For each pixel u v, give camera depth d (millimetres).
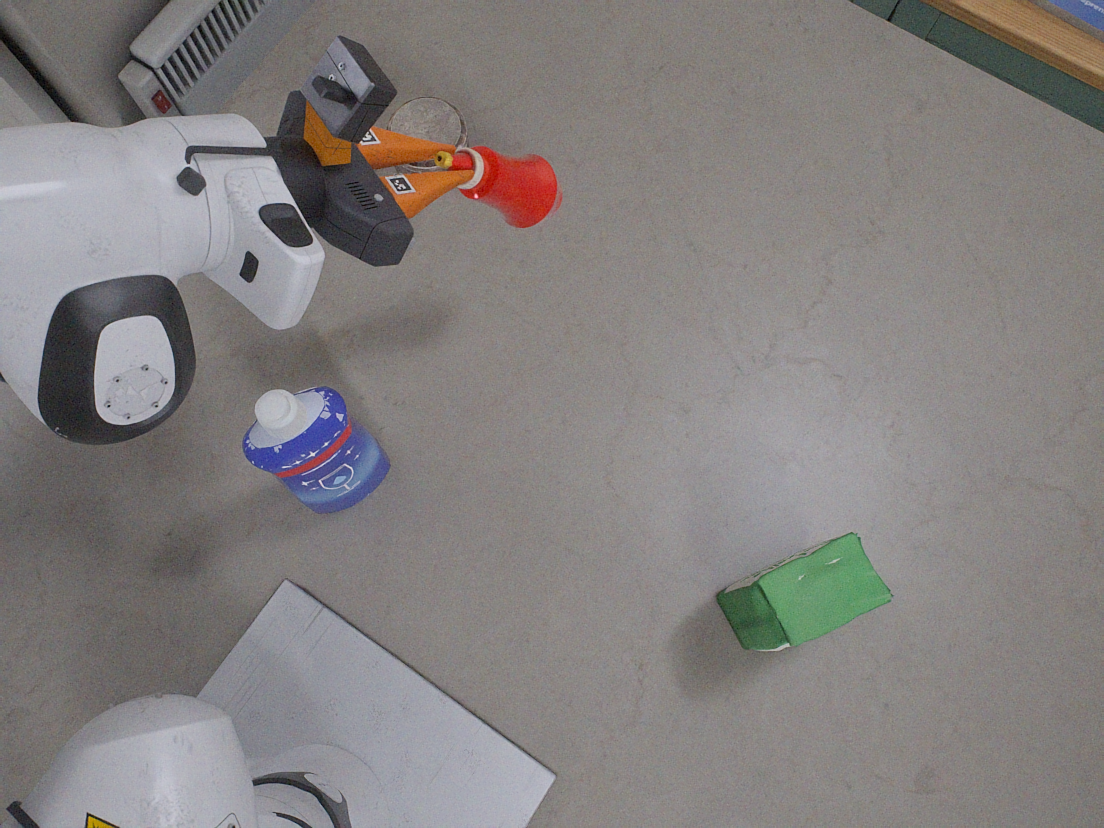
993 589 881
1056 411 932
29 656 866
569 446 923
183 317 505
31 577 888
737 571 887
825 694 854
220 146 484
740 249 985
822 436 925
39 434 929
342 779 774
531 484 912
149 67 1373
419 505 906
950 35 1209
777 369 946
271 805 622
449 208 1001
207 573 888
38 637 871
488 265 981
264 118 1034
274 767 774
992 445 922
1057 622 872
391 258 577
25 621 876
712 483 912
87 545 896
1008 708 850
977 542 894
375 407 936
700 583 883
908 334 956
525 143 1024
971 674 859
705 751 840
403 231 562
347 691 846
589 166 1015
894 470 915
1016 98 1037
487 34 1065
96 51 1314
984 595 879
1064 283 972
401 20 1071
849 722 847
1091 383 940
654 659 863
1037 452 920
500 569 888
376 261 573
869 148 1020
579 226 994
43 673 862
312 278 503
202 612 877
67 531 900
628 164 1016
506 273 978
